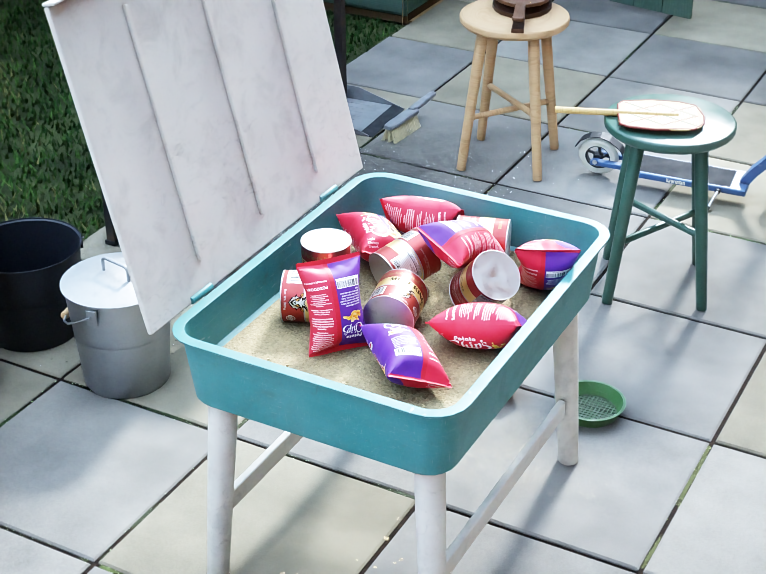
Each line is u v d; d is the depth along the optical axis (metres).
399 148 4.275
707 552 2.689
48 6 2.147
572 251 2.527
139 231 2.329
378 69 4.828
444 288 2.657
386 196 2.887
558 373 2.803
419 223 2.756
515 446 2.982
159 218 2.371
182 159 2.419
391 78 4.758
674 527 2.753
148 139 2.344
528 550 2.698
